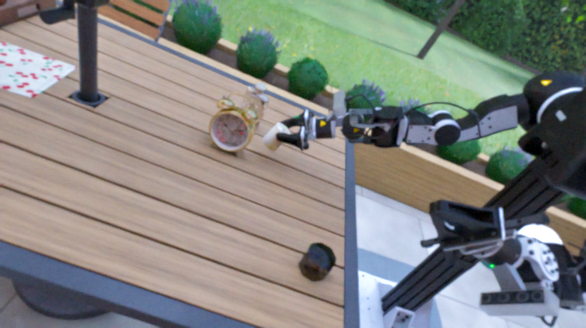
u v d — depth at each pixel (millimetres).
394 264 1160
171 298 528
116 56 990
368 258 1134
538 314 414
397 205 2303
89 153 677
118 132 754
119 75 923
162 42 1923
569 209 2487
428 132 751
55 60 863
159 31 1402
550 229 2154
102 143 713
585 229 2262
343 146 1104
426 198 2294
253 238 674
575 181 554
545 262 447
